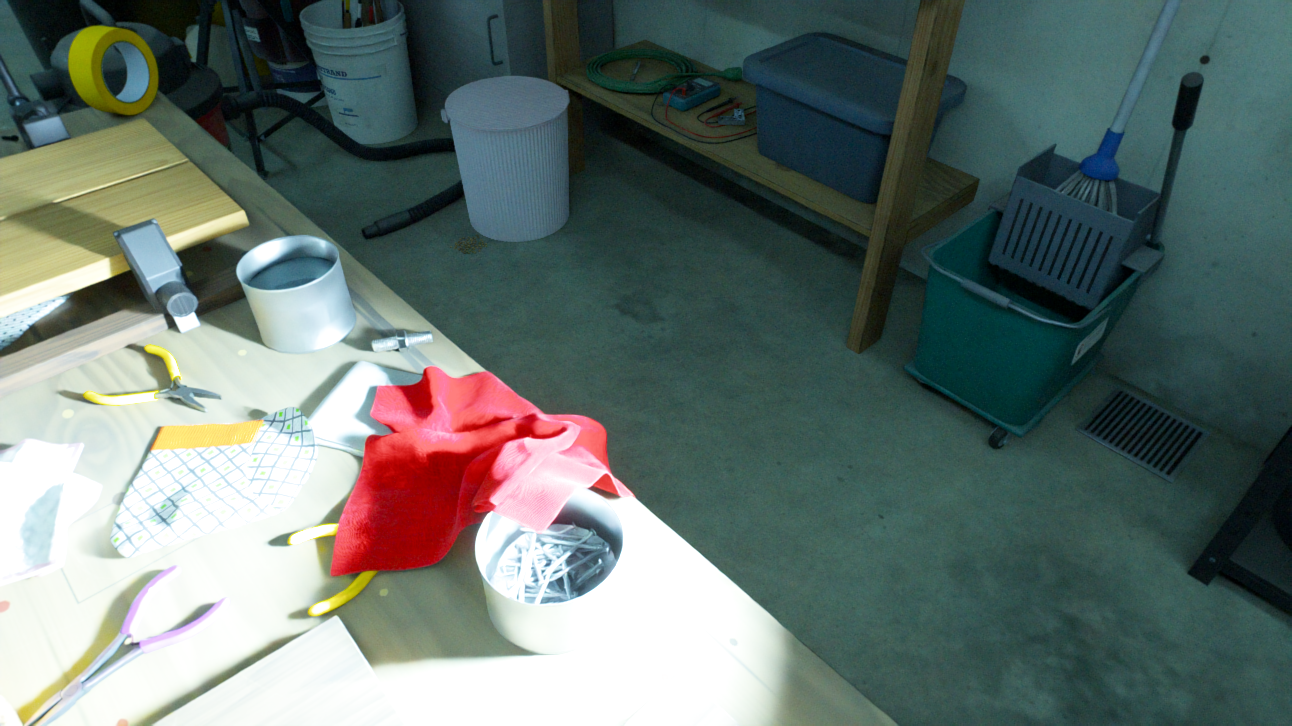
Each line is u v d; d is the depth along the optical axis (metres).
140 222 0.786
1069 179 1.625
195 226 0.830
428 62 2.751
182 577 0.610
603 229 2.322
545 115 2.090
